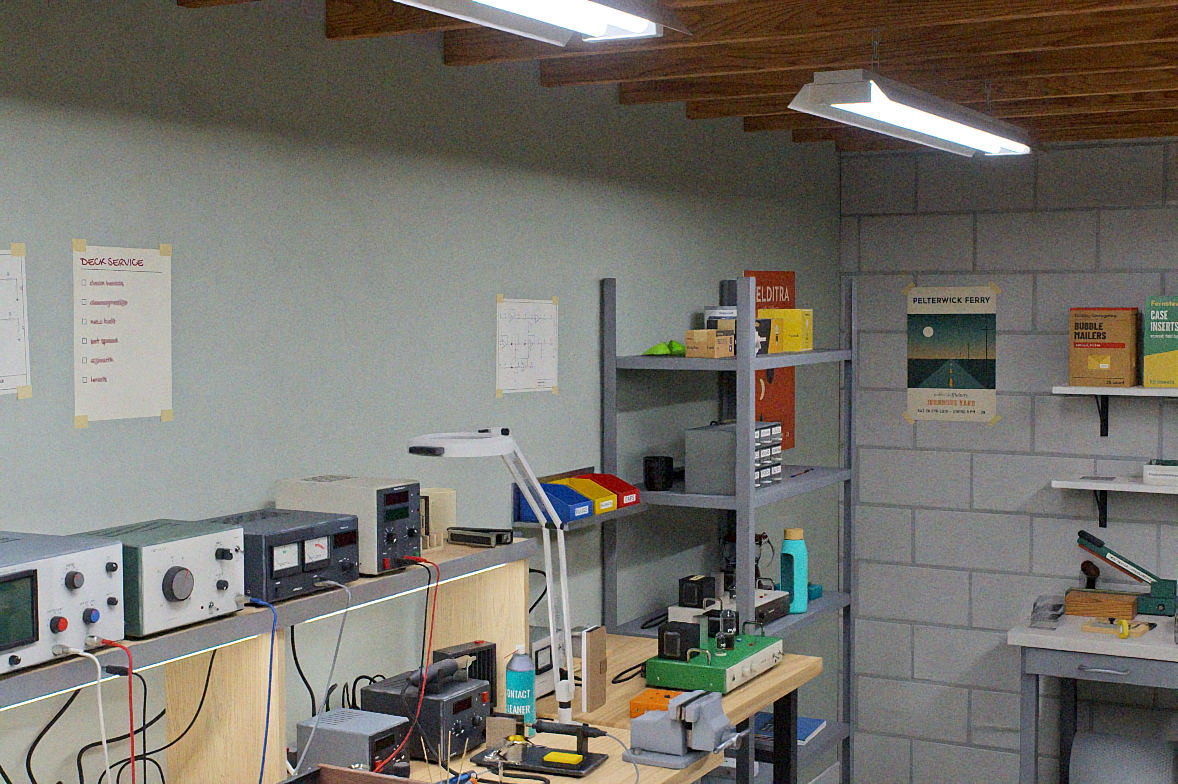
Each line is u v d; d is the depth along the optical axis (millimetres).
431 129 3368
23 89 2411
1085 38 3160
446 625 3288
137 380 2633
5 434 2397
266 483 2927
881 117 3079
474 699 2988
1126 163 5132
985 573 5423
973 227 5380
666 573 4431
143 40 2627
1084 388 5017
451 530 3140
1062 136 5165
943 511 5481
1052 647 4636
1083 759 4886
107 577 2200
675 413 4457
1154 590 4926
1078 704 5297
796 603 4265
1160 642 4548
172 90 2689
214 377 2797
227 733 2584
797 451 5293
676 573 4489
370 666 3224
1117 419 5188
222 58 2795
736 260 4807
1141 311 5134
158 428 2680
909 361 5508
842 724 4585
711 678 3403
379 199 3212
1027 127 4817
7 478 2402
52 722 2470
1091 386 5052
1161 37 3092
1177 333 4968
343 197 3108
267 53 2900
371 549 2750
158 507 2684
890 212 5514
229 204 2821
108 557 2200
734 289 4700
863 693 5655
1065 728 5231
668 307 4401
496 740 2956
